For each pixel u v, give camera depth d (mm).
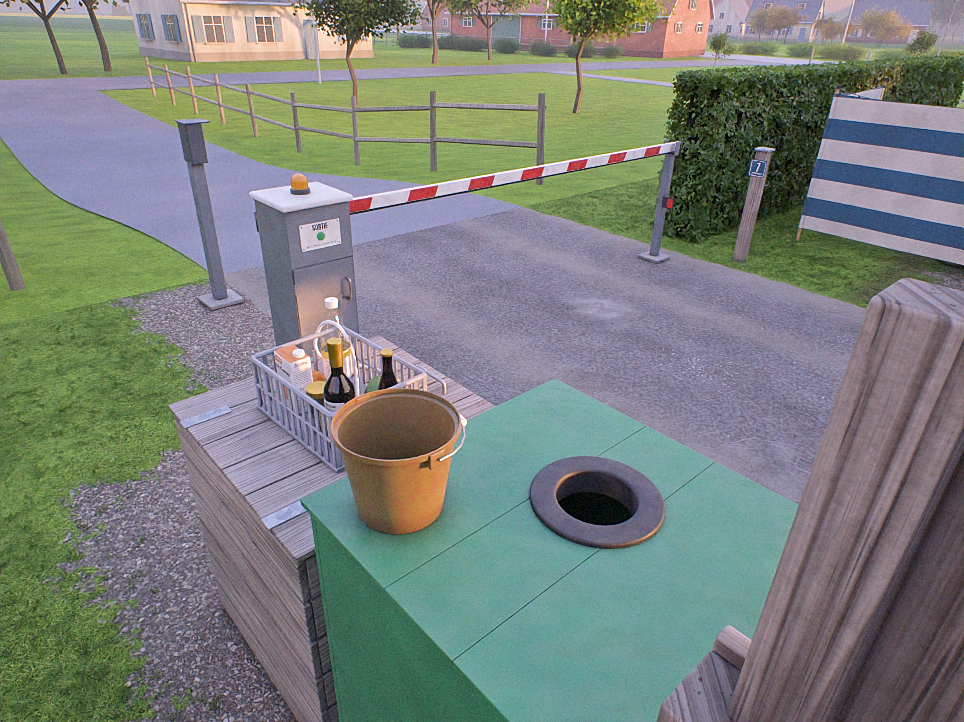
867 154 5338
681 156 5715
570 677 839
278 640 1674
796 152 6497
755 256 5585
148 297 4511
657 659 866
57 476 2765
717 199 5826
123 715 1834
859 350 339
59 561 2340
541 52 47502
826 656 413
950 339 306
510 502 1141
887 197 5323
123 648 2027
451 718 947
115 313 4262
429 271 5089
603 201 7157
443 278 4958
